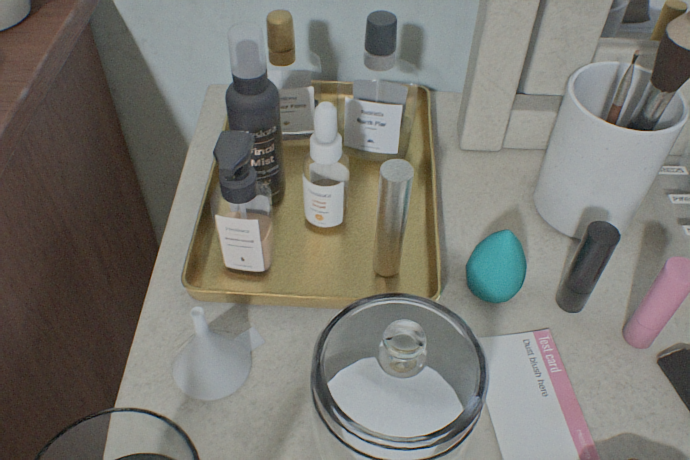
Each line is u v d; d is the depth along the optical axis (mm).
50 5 482
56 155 491
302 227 462
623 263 448
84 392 560
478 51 454
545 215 467
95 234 574
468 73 491
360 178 496
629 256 452
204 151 521
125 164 644
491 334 408
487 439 362
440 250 454
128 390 380
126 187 650
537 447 358
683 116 391
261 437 361
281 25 445
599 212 434
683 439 361
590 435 361
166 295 426
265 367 391
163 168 688
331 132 402
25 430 455
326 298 402
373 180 494
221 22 551
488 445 359
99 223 582
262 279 431
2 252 418
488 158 518
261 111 405
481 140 513
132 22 554
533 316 418
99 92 569
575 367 393
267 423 367
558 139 427
